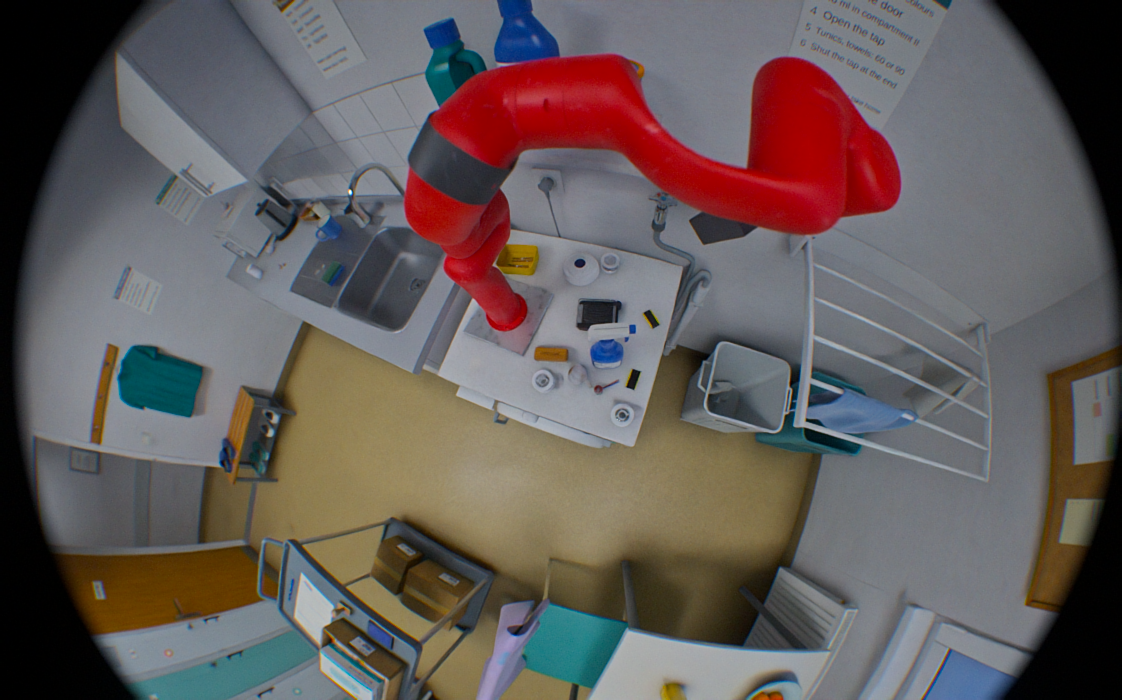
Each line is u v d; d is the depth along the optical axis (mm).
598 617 893
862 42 158
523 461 1557
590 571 1331
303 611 663
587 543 1383
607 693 571
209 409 1255
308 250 1072
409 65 448
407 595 1102
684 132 485
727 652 569
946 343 547
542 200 849
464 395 894
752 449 1411
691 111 433
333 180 973
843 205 131
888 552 575
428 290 869
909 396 574
